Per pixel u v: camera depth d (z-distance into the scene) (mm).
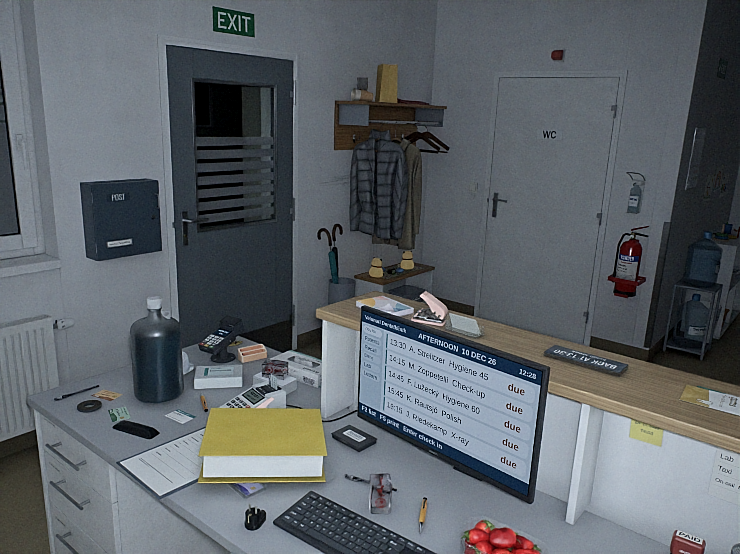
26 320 2885
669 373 1471
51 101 2823
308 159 4183
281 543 1366
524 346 1610
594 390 1362
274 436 1634
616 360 1539
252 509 1421
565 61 4417
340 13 4153
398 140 4433
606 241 4463
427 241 5467
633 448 1460
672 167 4097
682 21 3907
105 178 3094
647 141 4166
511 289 5011
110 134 3070
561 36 4403
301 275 4351
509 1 4598
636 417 1291
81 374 3197
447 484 1609
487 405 1370
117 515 1805
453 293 5392
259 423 1704
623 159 4286
